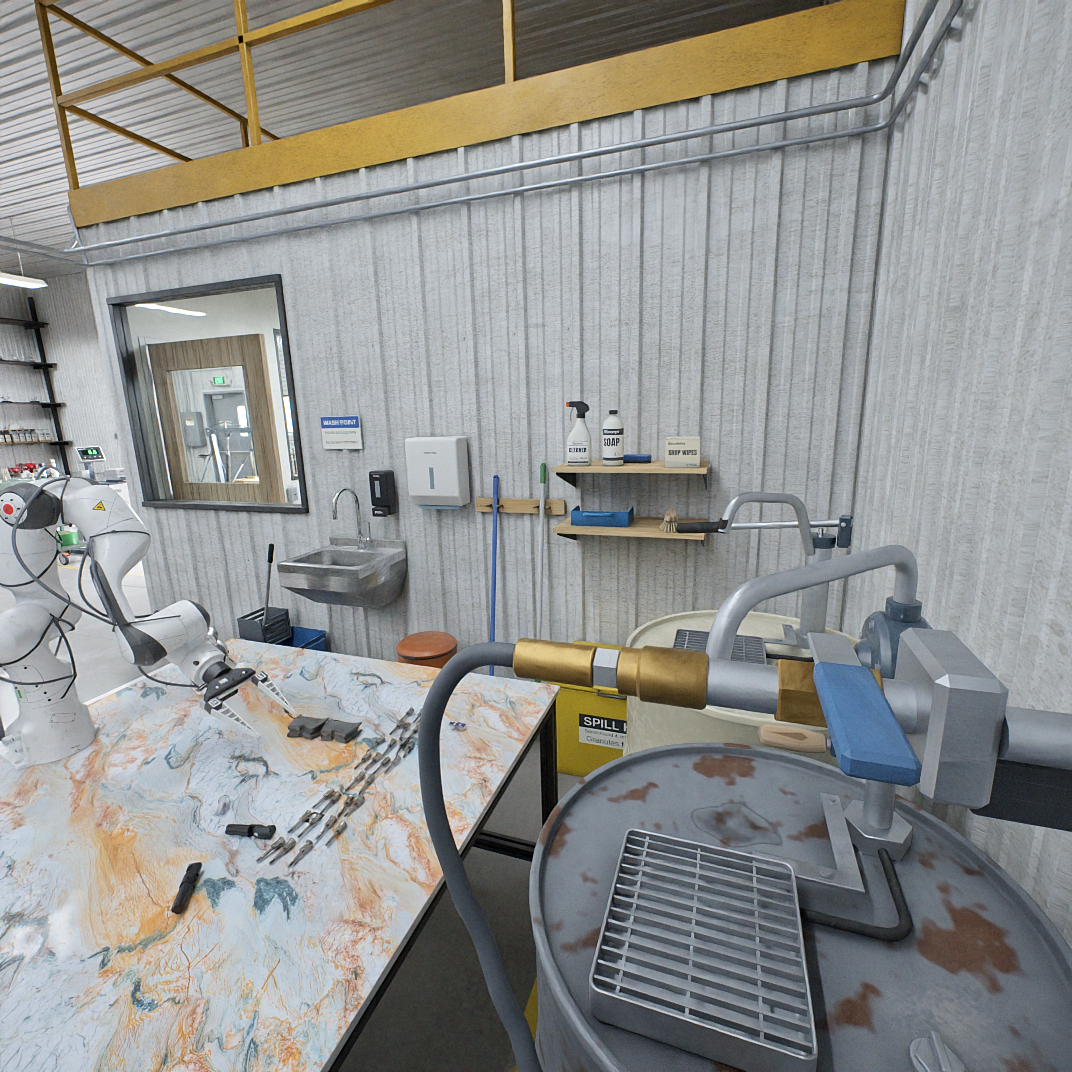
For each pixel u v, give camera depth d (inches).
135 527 49.82
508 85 92.73
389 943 34.01
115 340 135.76
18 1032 29.64
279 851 41.51
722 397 92.75
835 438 88.00
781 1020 19.66
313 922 35.58
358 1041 56.74
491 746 53.78
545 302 99.31
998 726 8.77
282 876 39.24
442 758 52.14
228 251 119.78
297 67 185.84
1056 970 22.49
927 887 26.51
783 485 92.43
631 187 90.55
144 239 123.42
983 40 48.66
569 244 95.80
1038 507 37.42
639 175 89.15
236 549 137.97
